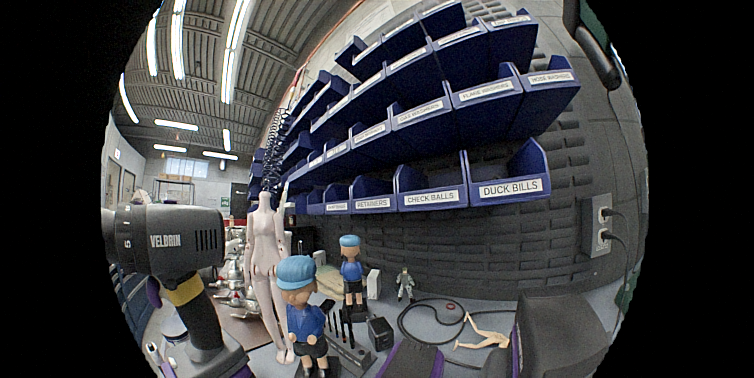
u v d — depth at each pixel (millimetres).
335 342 175
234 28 627
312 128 430
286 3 880
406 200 207
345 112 352
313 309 130
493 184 134
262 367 106
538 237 193
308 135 542
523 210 219
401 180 229
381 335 184
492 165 273
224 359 52
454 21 182
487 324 183
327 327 209
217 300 209
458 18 173
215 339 61
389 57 302
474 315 222
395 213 428
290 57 1739
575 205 134
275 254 169
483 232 273
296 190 765
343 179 586
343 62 413
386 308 309
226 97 1485
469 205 305
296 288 112
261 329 184
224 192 3956
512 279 226
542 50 137
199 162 3165
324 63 935
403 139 260
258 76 1876
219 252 97
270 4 797
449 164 342
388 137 249
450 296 318
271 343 162
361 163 392
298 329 112
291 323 115
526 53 120
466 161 159
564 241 144
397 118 224
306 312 124
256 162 1216
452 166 337
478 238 285
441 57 190
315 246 763
